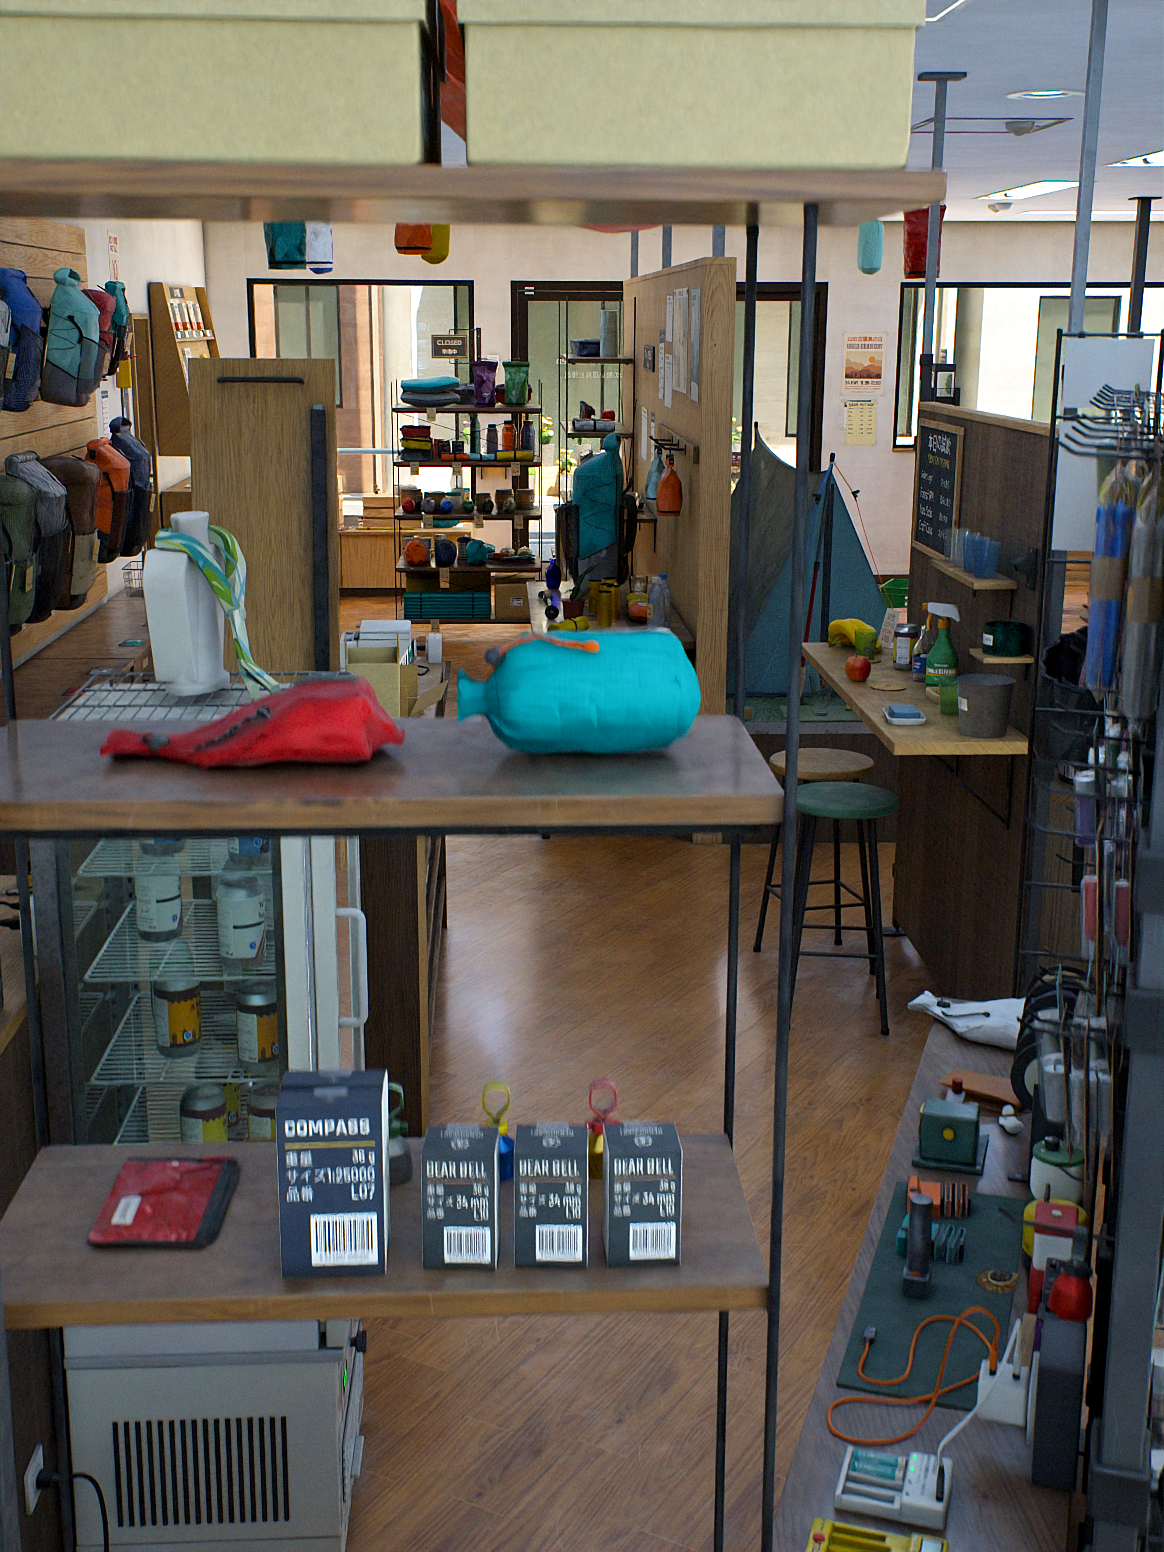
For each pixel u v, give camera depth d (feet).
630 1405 10.330
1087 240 12.414
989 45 14.630
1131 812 5.525
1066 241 40.776
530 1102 14.284
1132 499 5.282
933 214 16.560
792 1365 10.731
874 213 3.693
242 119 3.263
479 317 40.561
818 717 21.322
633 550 30.428
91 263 28.816
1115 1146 4.969
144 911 8.575
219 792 3.673
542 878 20.000
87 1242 4.083
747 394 4.228
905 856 17.608
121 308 27.362
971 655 15.112
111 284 27.163
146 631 26.546
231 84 3.249
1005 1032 8.841
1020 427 13.633
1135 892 3.994
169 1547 8.702
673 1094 14.444
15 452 23.876
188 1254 4.067
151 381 33.285
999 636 13.344
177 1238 4.113
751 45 3.273
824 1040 15.543
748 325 4.191
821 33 3.272
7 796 3.635
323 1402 8.555
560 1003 16.348
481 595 34.030
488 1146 3.975
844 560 22.059
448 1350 10.866
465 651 33.649
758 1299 3.952
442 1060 15.083
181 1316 3.895
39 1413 8.253
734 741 4.139
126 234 31.572
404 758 3.964
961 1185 7.322
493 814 3.655
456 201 3.361
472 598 34.023
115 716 8.384
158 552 8.452
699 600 20.630
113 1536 8.673
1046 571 13.067
